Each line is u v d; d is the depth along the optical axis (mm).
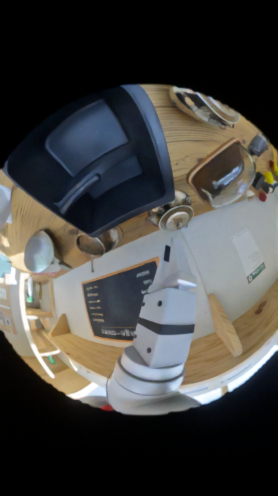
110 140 74
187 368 81
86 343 257
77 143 54
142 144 66
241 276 217
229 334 93
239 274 223
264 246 189
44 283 598
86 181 77
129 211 129
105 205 153
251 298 166
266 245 183
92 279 406
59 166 70
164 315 62
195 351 137
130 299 321
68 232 231
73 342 232
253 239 226
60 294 484
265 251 181
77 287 437
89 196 160
